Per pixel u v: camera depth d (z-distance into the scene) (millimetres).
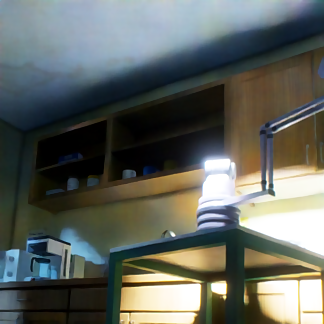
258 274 2015
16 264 3458
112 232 3515
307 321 1997
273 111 2583
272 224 2777
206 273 2208
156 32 2972
